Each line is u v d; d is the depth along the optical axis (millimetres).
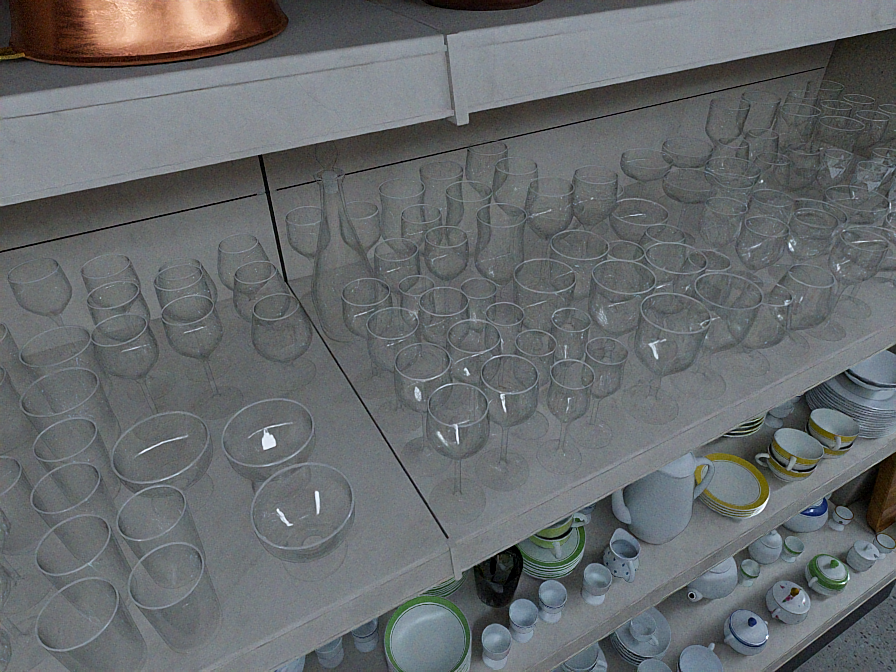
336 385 826
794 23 452
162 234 883
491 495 684
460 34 335
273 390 820
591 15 369
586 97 1126
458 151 1054
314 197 969
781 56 1328
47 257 825
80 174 274
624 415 779
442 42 331
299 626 575
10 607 587
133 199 838
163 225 877
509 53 352
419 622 942
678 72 1205
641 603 1063
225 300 985
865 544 1602
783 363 854
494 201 1154
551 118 1113
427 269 1053
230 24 298
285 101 304
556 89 374
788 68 1361
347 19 361
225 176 882
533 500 678
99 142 273
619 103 1174
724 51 429
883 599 1701
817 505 1643
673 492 1034
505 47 350
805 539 1691
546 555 1065
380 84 324
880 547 1614
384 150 984
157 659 548
